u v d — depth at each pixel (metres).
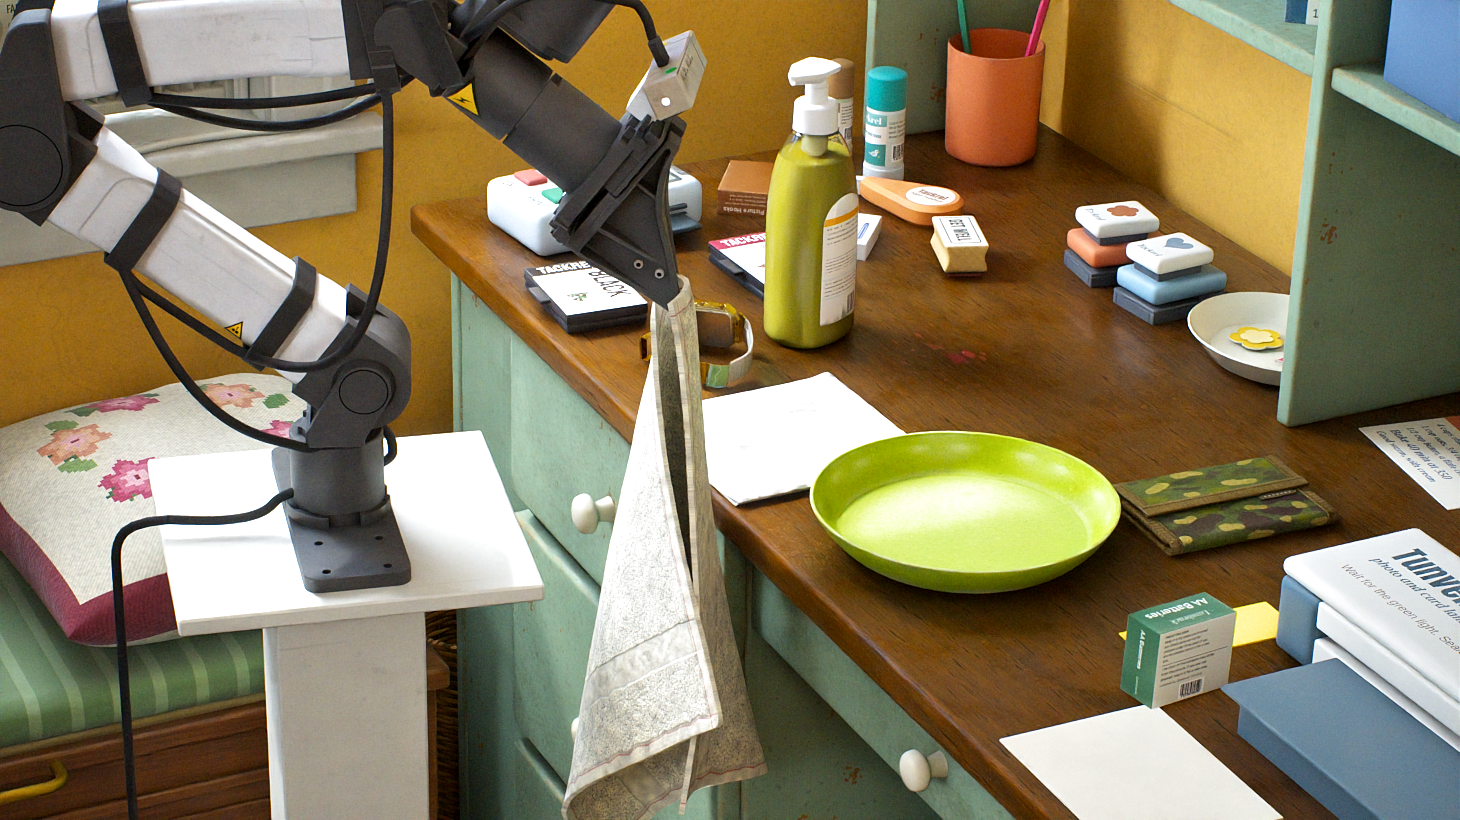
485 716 2.808
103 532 2.539
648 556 2.122
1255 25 2.272
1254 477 2.204
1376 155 2.245
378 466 2.137
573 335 2.430
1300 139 2.579
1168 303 2.482
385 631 2.154
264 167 2.868
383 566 2.087
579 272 2.497
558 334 2.431
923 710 1.961
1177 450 2.275
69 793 2.549
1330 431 2.309
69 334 2.864
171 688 2.554
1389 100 2.142
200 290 2.061
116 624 2.167
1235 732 1.927
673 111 1.994
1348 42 2.193
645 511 2.120
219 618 2.042
